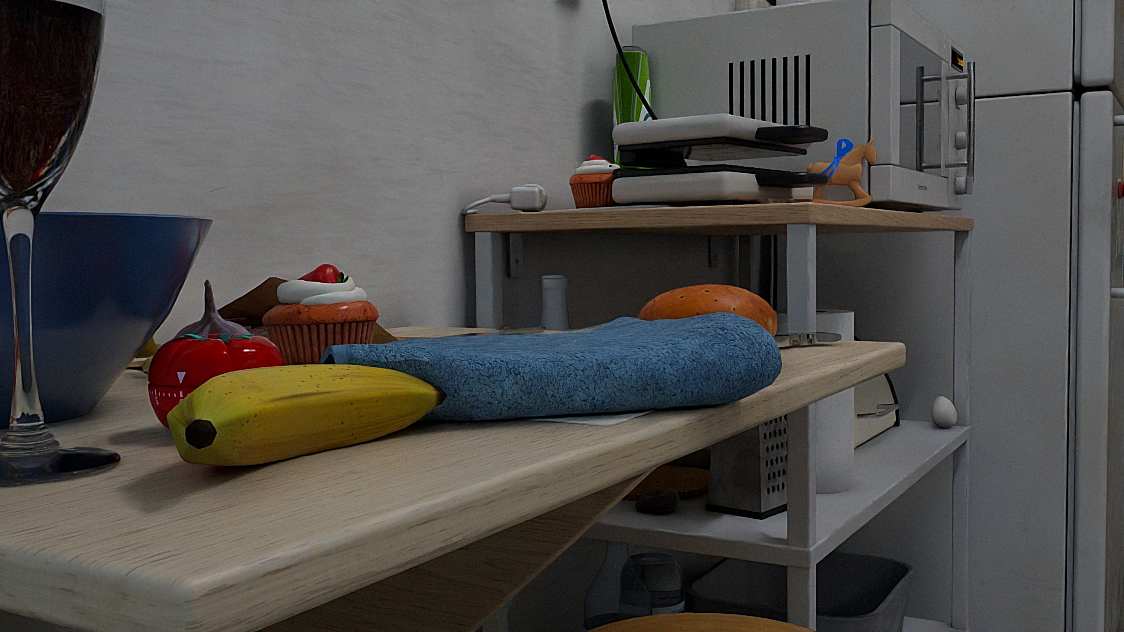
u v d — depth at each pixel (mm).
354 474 425
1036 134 1923
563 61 1540
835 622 1606
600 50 1633
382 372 505
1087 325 1900
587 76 1600
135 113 929
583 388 546
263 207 1057
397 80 1227
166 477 423
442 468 435
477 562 895
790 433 1141
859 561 1918
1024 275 1947
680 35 1588
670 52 1598
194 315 988
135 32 928
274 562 315
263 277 1059
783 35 1510
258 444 425
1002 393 1978
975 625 2027
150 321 577
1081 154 1891
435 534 380
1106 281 1883
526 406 541
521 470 432
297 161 1095
